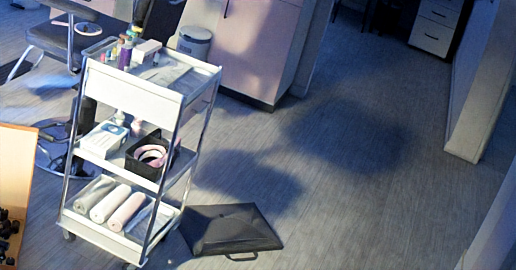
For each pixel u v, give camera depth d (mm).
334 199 3163
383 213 3091
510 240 1454
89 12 2624
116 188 2736
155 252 2679
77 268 2543
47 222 2774
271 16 3634
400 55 5224
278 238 2841
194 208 2940
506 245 1476
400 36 5697
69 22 2713
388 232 2949
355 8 6181
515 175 1741
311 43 4013
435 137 3927
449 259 2781
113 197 2660
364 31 5631
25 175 2668
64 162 3144
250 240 2776
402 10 5900
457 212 3155
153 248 2700
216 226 2832
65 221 2646
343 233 2915
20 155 2634
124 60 2244
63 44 2856
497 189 3414
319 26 3942
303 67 4100
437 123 4123
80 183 3053
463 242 2911
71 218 2817
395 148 3722
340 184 3295
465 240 2927
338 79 4542
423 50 5459
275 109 3978
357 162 3519
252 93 3871
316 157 3516
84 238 2579
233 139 3585
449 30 5146
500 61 3367
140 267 2464
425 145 3808
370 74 4724
